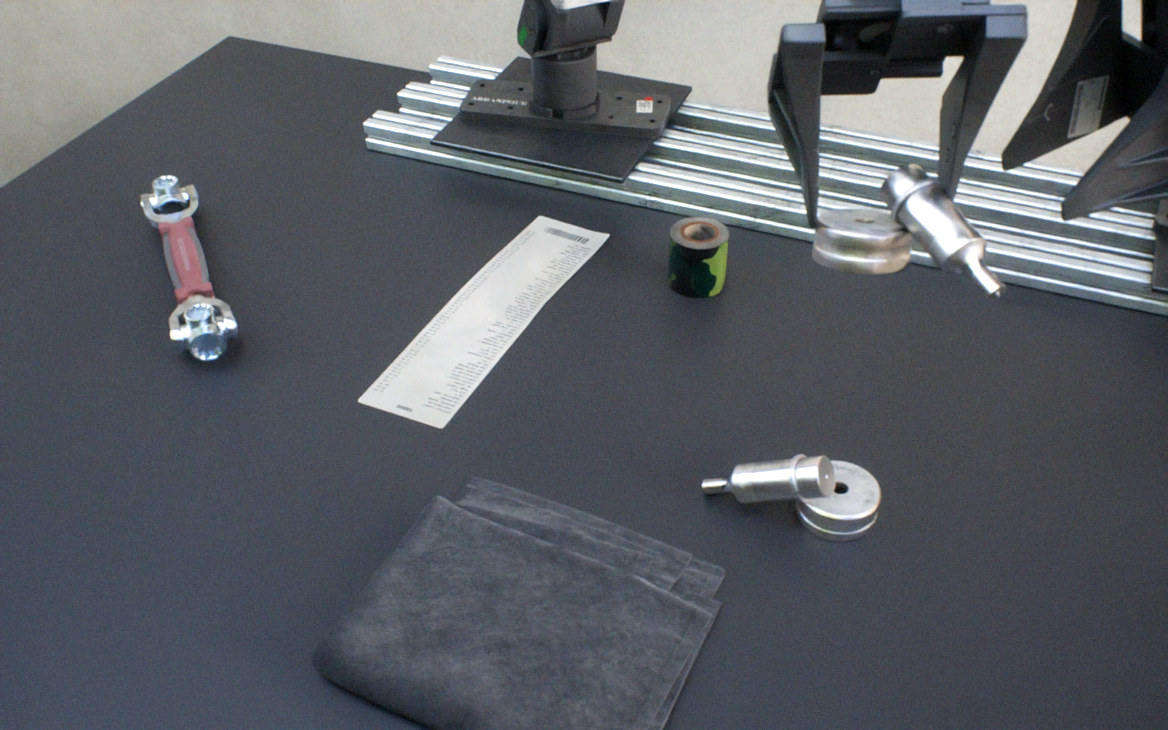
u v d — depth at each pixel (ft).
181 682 2.310
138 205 3.663
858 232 2.122
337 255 3.438
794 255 3.408
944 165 2.146
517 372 3.021
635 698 2.234
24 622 2.428
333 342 3.126
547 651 2.288
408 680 2.224
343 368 3.042
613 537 2.566
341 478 2.736
